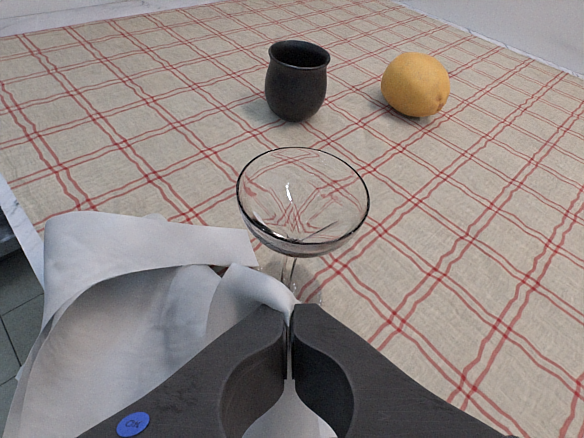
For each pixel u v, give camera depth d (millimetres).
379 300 249
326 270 261
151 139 343
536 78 552
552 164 391
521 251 297
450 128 420
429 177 351
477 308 254
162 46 482
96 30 491
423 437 59
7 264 1020
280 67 332
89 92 386
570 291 274
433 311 244
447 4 688
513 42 637
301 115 368
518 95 502
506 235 305
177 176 312
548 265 289
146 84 410
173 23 539
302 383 94
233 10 604
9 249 887
